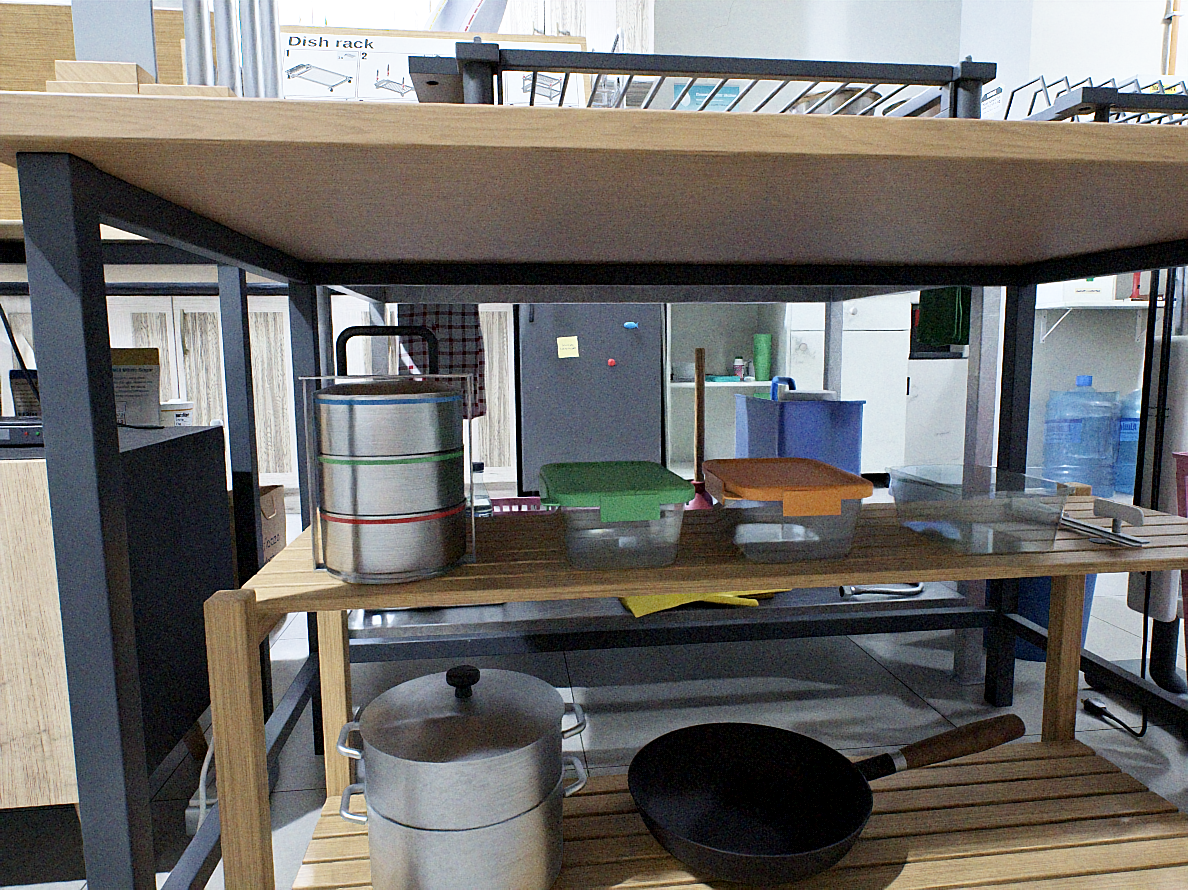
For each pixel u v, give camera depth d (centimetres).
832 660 150.7
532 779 71.7
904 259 111.2
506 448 295.9
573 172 55.1
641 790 86.9
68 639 51.8
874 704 132.0
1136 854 81.7
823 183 59.5
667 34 340.2
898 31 352.6
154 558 91.8
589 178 57.0
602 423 295.5
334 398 63.9
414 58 55.4
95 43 52.1
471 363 188.6
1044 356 326.7
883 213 73.0
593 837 85.8
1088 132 53.4
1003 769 98.4
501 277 112.3
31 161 48.1
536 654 155.1
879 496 316.9
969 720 126.0
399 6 295.9
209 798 97.8
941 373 338.0
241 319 118.6
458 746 69.5
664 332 300.2
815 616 126.3
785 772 93.0
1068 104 60.1
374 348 181.0
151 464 91.6
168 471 96.1
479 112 48.3
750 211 71.3
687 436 357.8
